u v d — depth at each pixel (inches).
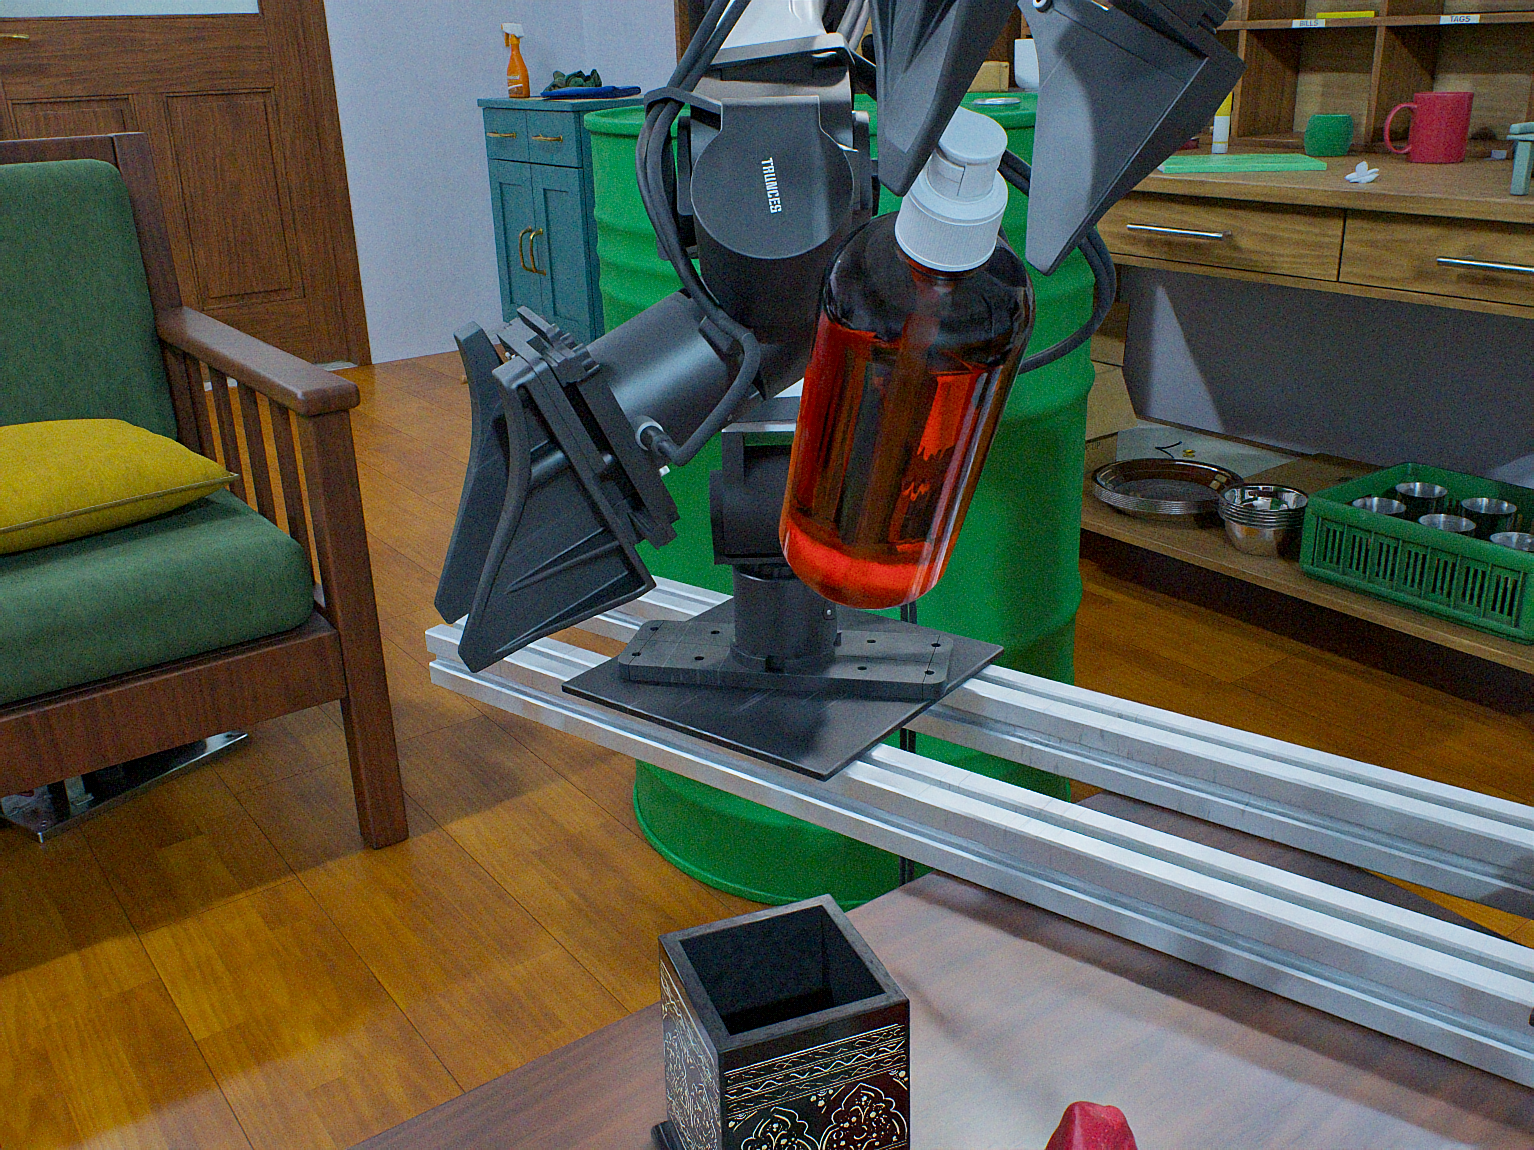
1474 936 23.62
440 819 73.85
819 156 19.24
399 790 70.93
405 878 68.72
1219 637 92.67
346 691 67.89
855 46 23.85
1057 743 32.27
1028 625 63.09
